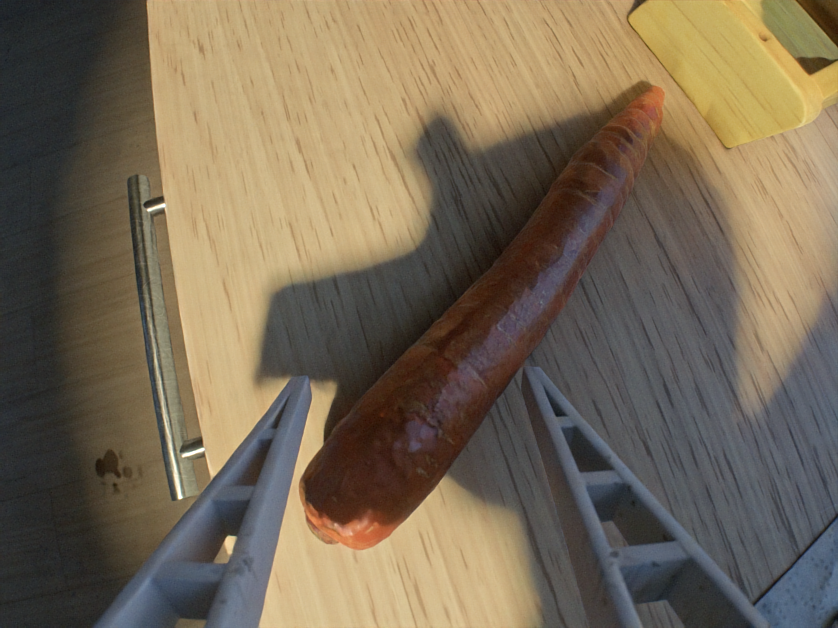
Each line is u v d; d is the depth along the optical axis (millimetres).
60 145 983
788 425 124
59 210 935
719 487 119
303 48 156
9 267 894
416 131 147
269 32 157
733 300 135
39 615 710
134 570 746
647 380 127
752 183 147
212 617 56
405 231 137
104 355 852
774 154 152
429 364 101
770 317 134
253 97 149
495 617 109
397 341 127
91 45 1072
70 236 919
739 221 143
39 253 906
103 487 783
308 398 109
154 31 157
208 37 156
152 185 959
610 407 124
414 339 128
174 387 202
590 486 76
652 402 125
